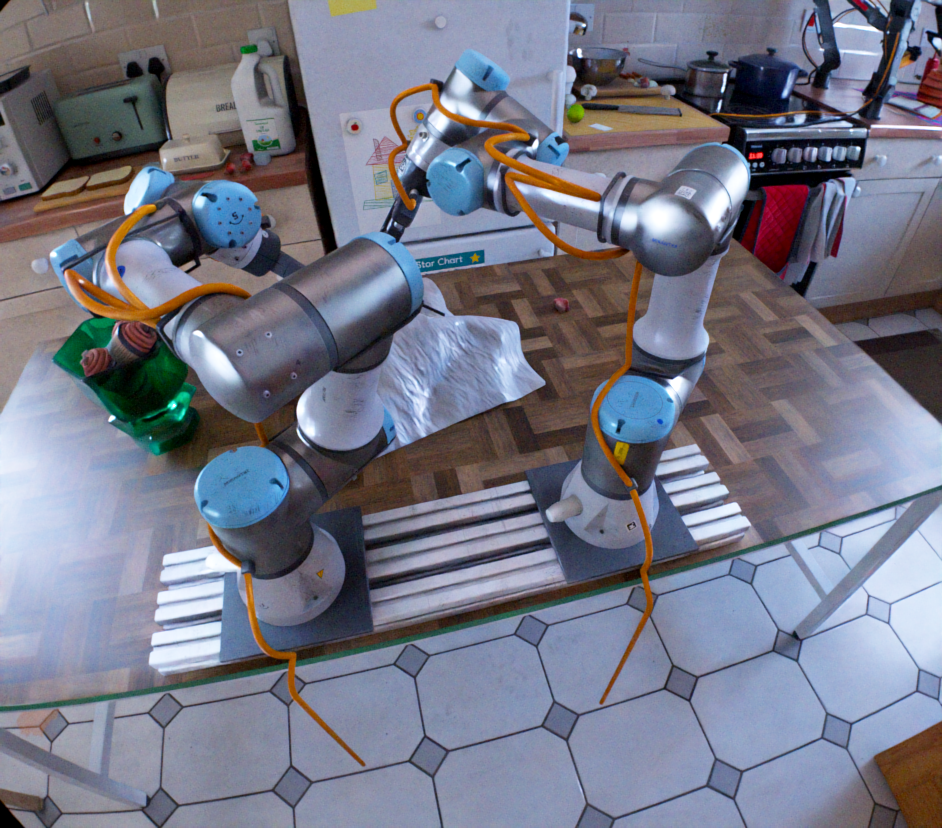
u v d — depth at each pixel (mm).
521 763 1142
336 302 369
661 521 704
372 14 1019
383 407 580
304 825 1051
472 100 573
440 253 1439
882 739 1118
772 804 1049
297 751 1161
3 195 1230
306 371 360
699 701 1222
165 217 451
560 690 1256
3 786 1026
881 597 1379
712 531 697
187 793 1085
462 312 1136
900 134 1580
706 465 782
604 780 1110
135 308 359
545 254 1460
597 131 1407
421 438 881
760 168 1541
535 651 1326
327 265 382
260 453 533
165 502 796
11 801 927
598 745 1164
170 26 1406
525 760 1147
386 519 723
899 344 2164
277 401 352
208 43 1468
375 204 1303
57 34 1312
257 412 345
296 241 1404
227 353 322
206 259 1372
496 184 500
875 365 990
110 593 686
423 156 620
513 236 1458
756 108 1641
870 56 1959
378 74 1102
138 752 1141
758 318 1102
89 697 586
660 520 705
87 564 717
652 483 654
